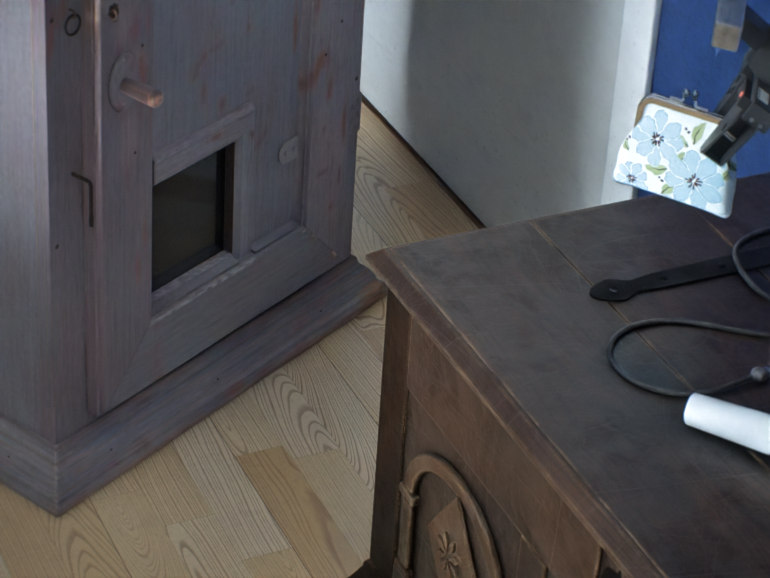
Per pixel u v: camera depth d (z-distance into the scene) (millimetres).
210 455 2634
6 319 2493
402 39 3276
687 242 2127
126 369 2548
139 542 2483
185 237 2607
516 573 1948
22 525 2495
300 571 2458
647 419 1863
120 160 2395
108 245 2433
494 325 1976
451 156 3188
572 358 1938
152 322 2558
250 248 2697
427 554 2136
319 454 2650
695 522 1743
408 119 3308
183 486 2578
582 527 1801
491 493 1959
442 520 2072
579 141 2815
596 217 2158
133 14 2321
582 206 2839
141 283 2512
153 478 2588
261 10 2542
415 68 3250
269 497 2571
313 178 2737
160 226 2557
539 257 2084
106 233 2422
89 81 2318
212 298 2646
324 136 2723
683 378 1922
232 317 2698
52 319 2436
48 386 2491
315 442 2670
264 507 2554
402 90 3309
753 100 1893
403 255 2071
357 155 3305
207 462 2622
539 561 1890
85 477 2547
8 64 2309
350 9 2668
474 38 3047
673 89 2569
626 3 2610
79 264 2442
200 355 2706
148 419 2627
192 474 2600
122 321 2507
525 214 2997
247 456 2637
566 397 1885
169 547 2479
